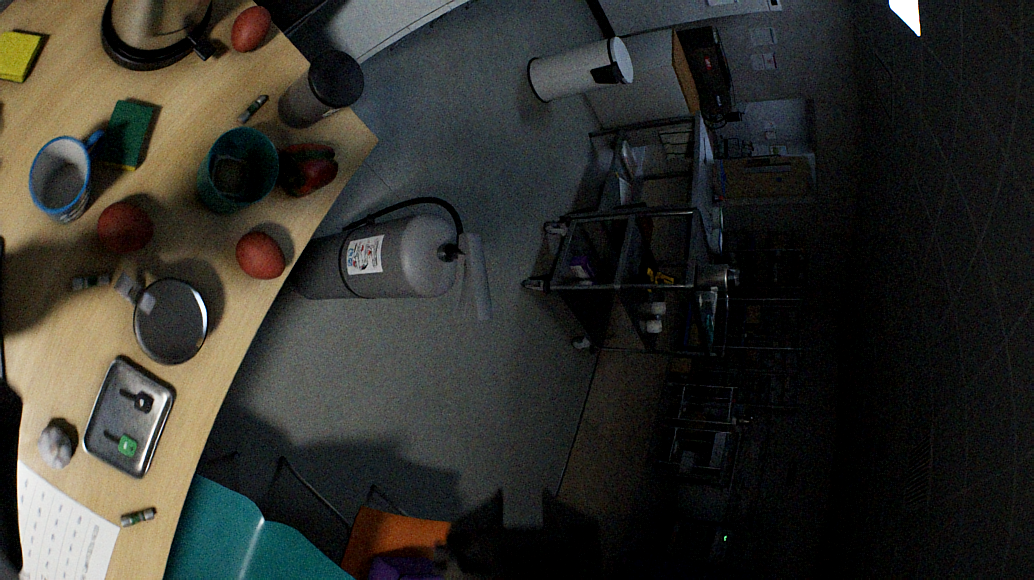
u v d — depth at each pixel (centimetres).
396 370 163.3
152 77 34.1
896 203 257.3
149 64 31.9
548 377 257.9
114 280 33.9
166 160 38.4
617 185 274.6
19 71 15.3
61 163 24.8
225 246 46.8
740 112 762.5
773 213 523.3
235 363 48.1
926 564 115.8
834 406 569.0
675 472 456.9
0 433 6.2
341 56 46.1
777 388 649.9
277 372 121.8
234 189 46.1
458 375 192.7
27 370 22.9
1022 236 68.4
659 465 491.0
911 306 234.5
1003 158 73.7
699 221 204.3
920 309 212.8
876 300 353.3
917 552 134.8
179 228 41.1
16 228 21.2
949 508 113.1
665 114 295.4
